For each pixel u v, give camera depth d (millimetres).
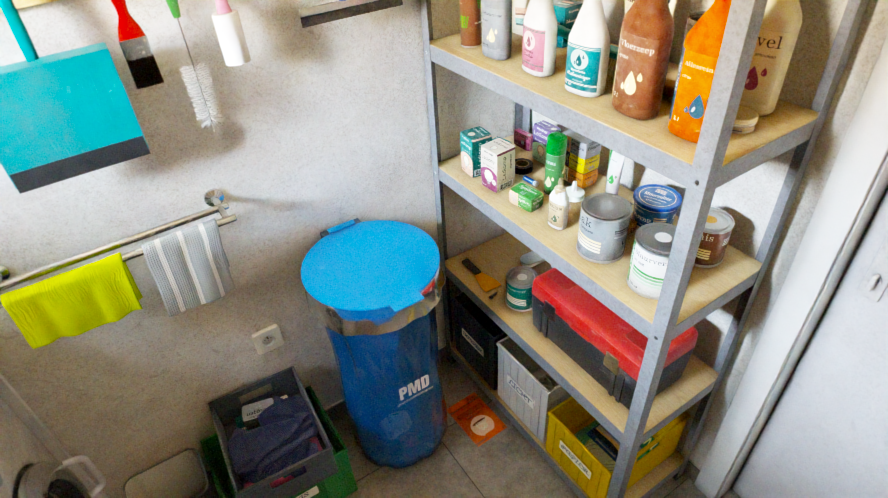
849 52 908
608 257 1229
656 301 1137
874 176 955
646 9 897
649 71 936
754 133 937
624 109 1008
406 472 1813
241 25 1106
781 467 1485
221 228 1382
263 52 1224
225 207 1285
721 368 1393
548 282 1499
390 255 1445
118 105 1031
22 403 1293
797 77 1016
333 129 1417
